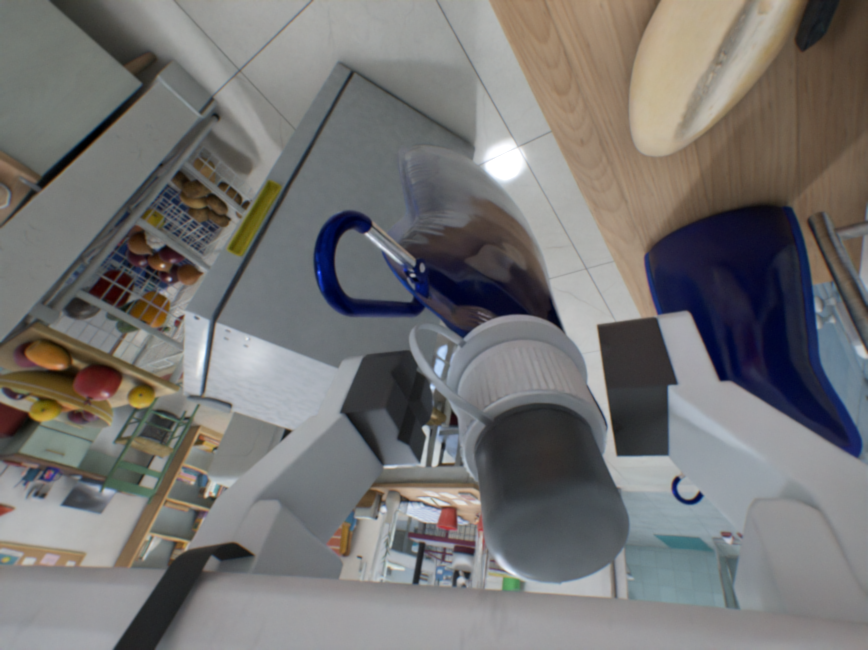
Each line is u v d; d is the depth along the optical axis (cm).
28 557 360.9
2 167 93.4
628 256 45.0
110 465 409.2
